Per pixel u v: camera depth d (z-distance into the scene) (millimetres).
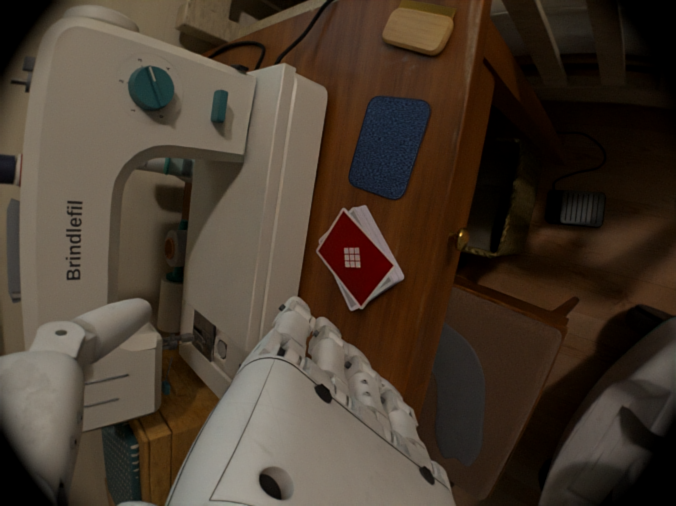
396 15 304
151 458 387
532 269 878
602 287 763
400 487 72
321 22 384
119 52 242
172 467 415
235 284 379
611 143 739
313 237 398
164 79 263
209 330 425
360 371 139
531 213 857
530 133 578
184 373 525
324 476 58
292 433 61
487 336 537
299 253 390
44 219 233
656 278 680
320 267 390
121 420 313
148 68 247
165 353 565
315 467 58
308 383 84
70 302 259
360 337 351
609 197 749
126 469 409
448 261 377
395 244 320
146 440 378
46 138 221
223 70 311
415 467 89
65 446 51
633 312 623
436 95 288
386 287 309
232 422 61
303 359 102
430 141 293
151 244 648
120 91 251
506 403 514
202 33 565
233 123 332
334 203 373
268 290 369
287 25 427
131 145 268
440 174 288
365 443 79
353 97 352
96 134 246
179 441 413
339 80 366
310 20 397
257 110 345
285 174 348
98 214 262
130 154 269
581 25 400
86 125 239
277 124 326
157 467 397
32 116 215
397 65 314
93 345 86
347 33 356
